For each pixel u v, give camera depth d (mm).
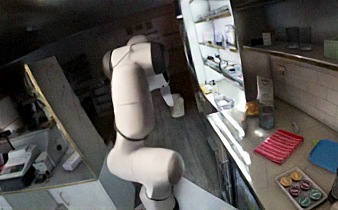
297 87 1043
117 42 6383
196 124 3087
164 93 1083
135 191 2018
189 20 2231
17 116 2268
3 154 1632
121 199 1548
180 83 5496
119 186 1613
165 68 575
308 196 545
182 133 2948
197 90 3100
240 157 876
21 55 5680
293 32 948
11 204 1341
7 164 1393
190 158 2331
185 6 2169
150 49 543
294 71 1033
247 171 778
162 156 482
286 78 1136
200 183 1893
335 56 549
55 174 1375
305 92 975
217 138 1185
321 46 746
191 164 2220
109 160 550
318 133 819
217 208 672
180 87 5146
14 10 1851
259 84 1249
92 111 5311
